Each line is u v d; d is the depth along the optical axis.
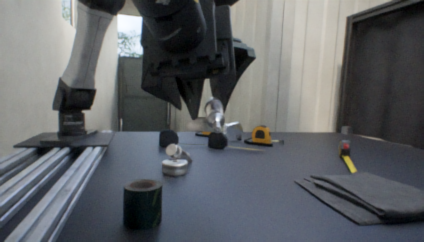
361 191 0.463
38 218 0.301
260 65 1.483
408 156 0.860
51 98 1.509
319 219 0.388
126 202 0.338
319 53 1.459
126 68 5.576
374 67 1.231
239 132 0.975
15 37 1.074
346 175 0.585
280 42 1.378
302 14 1.394
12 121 1.057
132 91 5.663
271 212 0.404
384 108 1.195
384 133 1.181
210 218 0.376
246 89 1.678
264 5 1.442
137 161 0.657
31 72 1.233
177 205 0.414
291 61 1.410
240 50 0.421
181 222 0.361
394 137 1.122
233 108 1.940
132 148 0.799
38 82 1.317
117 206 0.401
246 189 0.497
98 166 0.601
